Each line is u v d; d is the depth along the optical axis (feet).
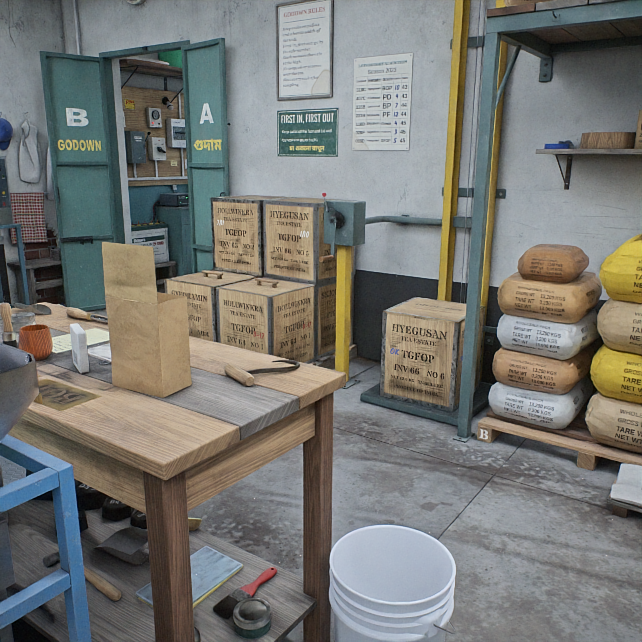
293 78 13.322
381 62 12.084
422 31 11.503
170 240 21.026
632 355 8.470
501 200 11.313
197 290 12.165
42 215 17.492
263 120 14.047
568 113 10.362
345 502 7.990
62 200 16.769
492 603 6.192
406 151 12.190
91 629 5.012
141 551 5.777
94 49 16.837
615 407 8.625
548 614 6.047
